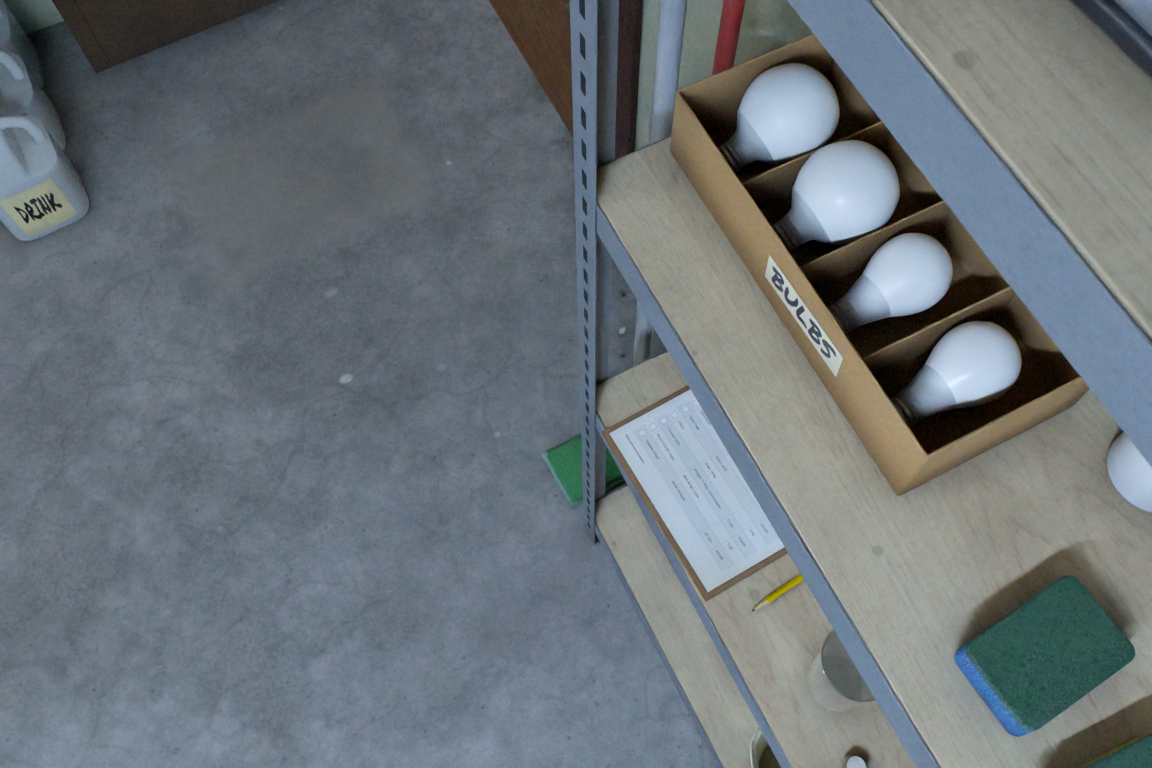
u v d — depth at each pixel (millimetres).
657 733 1601
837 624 751
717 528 1190
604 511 1648
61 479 1788
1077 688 673
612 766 1581
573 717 1612
